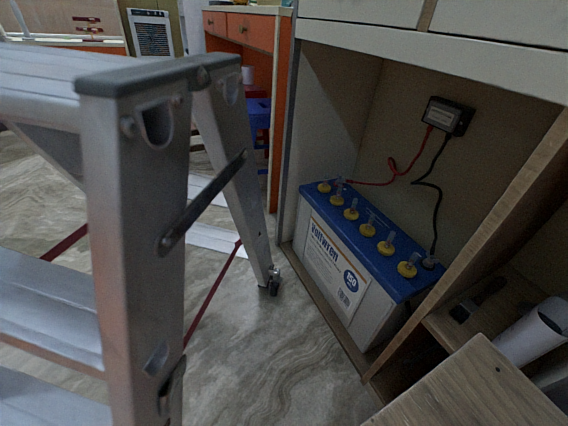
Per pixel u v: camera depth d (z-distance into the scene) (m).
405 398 0.263
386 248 0.652
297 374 0.713
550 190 0.341
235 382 0.680
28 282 0.288
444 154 0.678
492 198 0.593
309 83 0.718
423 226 0.791
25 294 0.276
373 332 0.673
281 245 1.089
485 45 0.275
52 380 0.628
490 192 0.594
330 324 0.825
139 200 0.185
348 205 0.813
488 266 0.471
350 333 0.790
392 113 0.801
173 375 0.293
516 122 0.516
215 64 0.242
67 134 0.471
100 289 0.190
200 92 0.246
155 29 2.796
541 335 0.322
